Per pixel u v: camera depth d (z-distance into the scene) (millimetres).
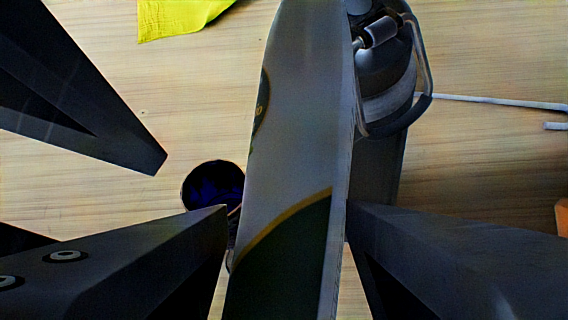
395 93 278
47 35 112
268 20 626
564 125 485
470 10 592
